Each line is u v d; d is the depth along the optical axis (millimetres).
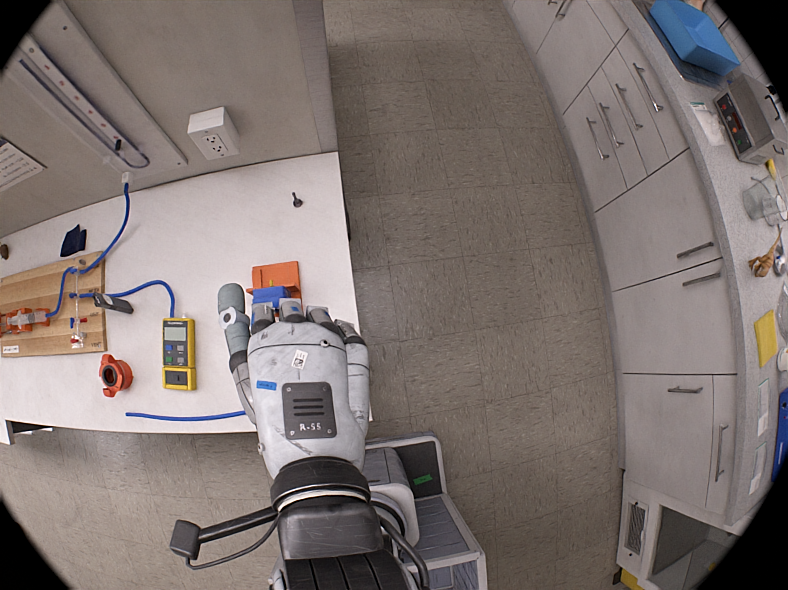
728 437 767
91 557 1285
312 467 223
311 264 839
